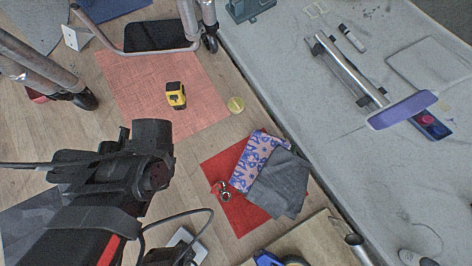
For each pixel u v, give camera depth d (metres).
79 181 0.191
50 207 0.484
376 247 0.444
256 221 0.461
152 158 0.237
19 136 0.541
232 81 0.581
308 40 0.610
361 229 0.455
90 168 0.205
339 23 0.633
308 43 0.610
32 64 0.306
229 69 0.594
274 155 0.471
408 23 0.622
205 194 0.483
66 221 0.160
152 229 0.463
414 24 0.620
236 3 0.591
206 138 0.528
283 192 0.460
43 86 0.397
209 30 0.483
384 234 0.452
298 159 0.490
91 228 0.157
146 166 0.220
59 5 0.670
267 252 0.423
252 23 0.641
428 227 0.456
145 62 0.605
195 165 0.506
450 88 0.554
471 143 0.510
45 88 0.402
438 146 0.509
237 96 0.565
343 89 0.563
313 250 0.428
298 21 0.641
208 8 0.425
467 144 0.509
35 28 0.642
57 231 0.157
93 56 0.616
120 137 0.354
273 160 0.468
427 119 0.509
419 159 0.500
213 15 0.447
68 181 0.244
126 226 0.182
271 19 0.646
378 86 0.563
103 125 0.546
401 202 0.471
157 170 0.233
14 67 0.333
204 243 0.451
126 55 0.600
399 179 0.486
